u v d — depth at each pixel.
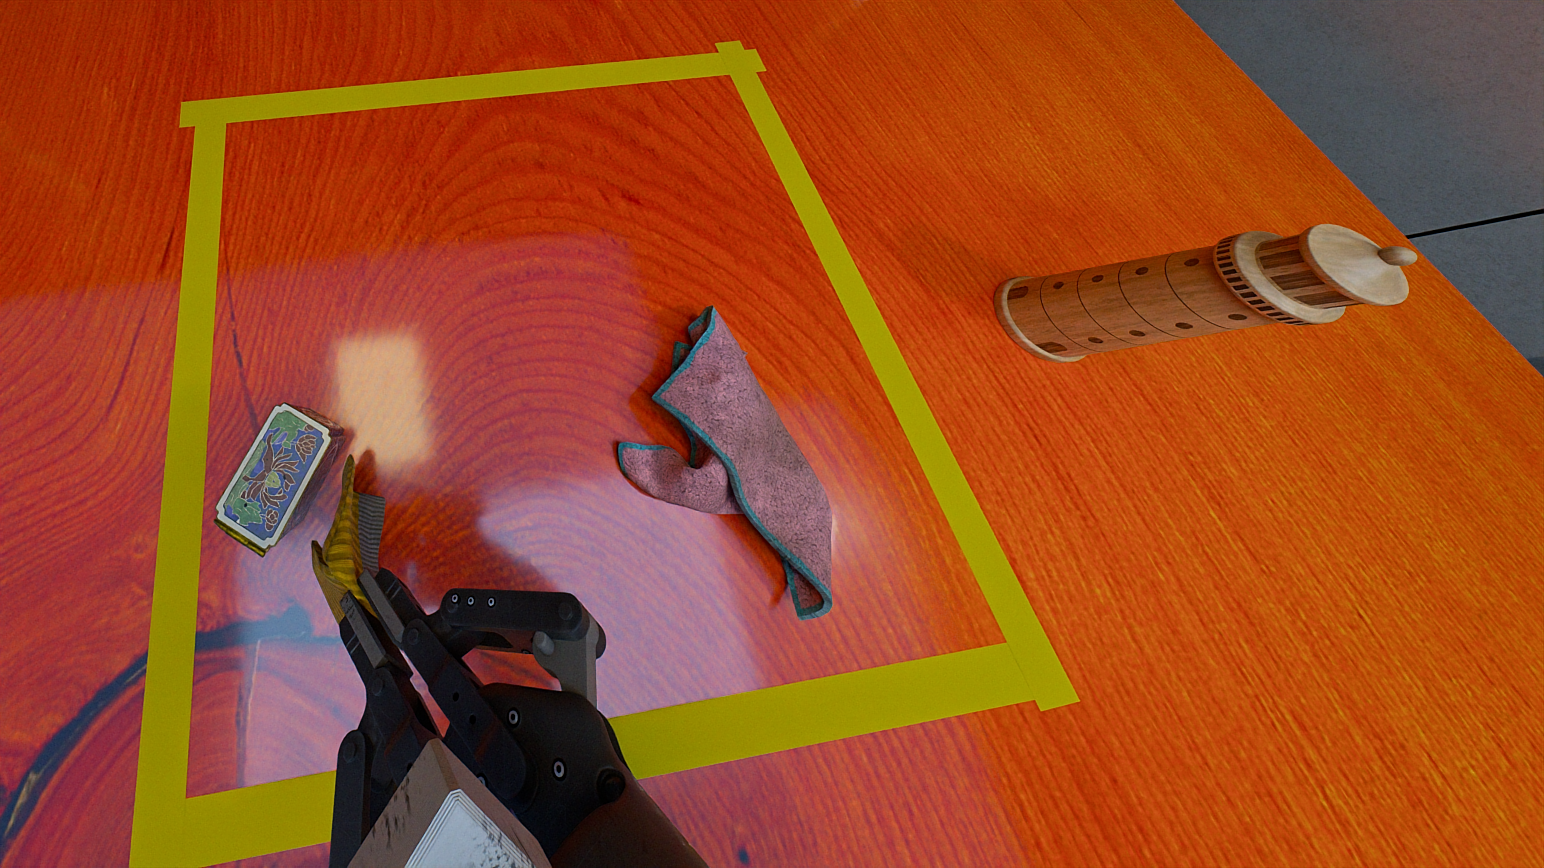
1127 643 0.345
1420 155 0.533
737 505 0.362
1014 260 0.458
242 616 0.337
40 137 0.481
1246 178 0.502
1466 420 0.412
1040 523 0.373
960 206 0.480
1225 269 0.318
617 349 0.416
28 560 0.346
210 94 0.507
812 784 0.311
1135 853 0.303
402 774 0.175
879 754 0.318
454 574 0.350
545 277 0.439
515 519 0.364
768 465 0.362
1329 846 0.307
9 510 0.357
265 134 0.490
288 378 0.399
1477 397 0.420
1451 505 0.386
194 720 0.315
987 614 0.349
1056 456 0.392
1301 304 0.300
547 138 0.497
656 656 0.335
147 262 0.434
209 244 0.442
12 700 0.316
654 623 0.342
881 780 0.313
